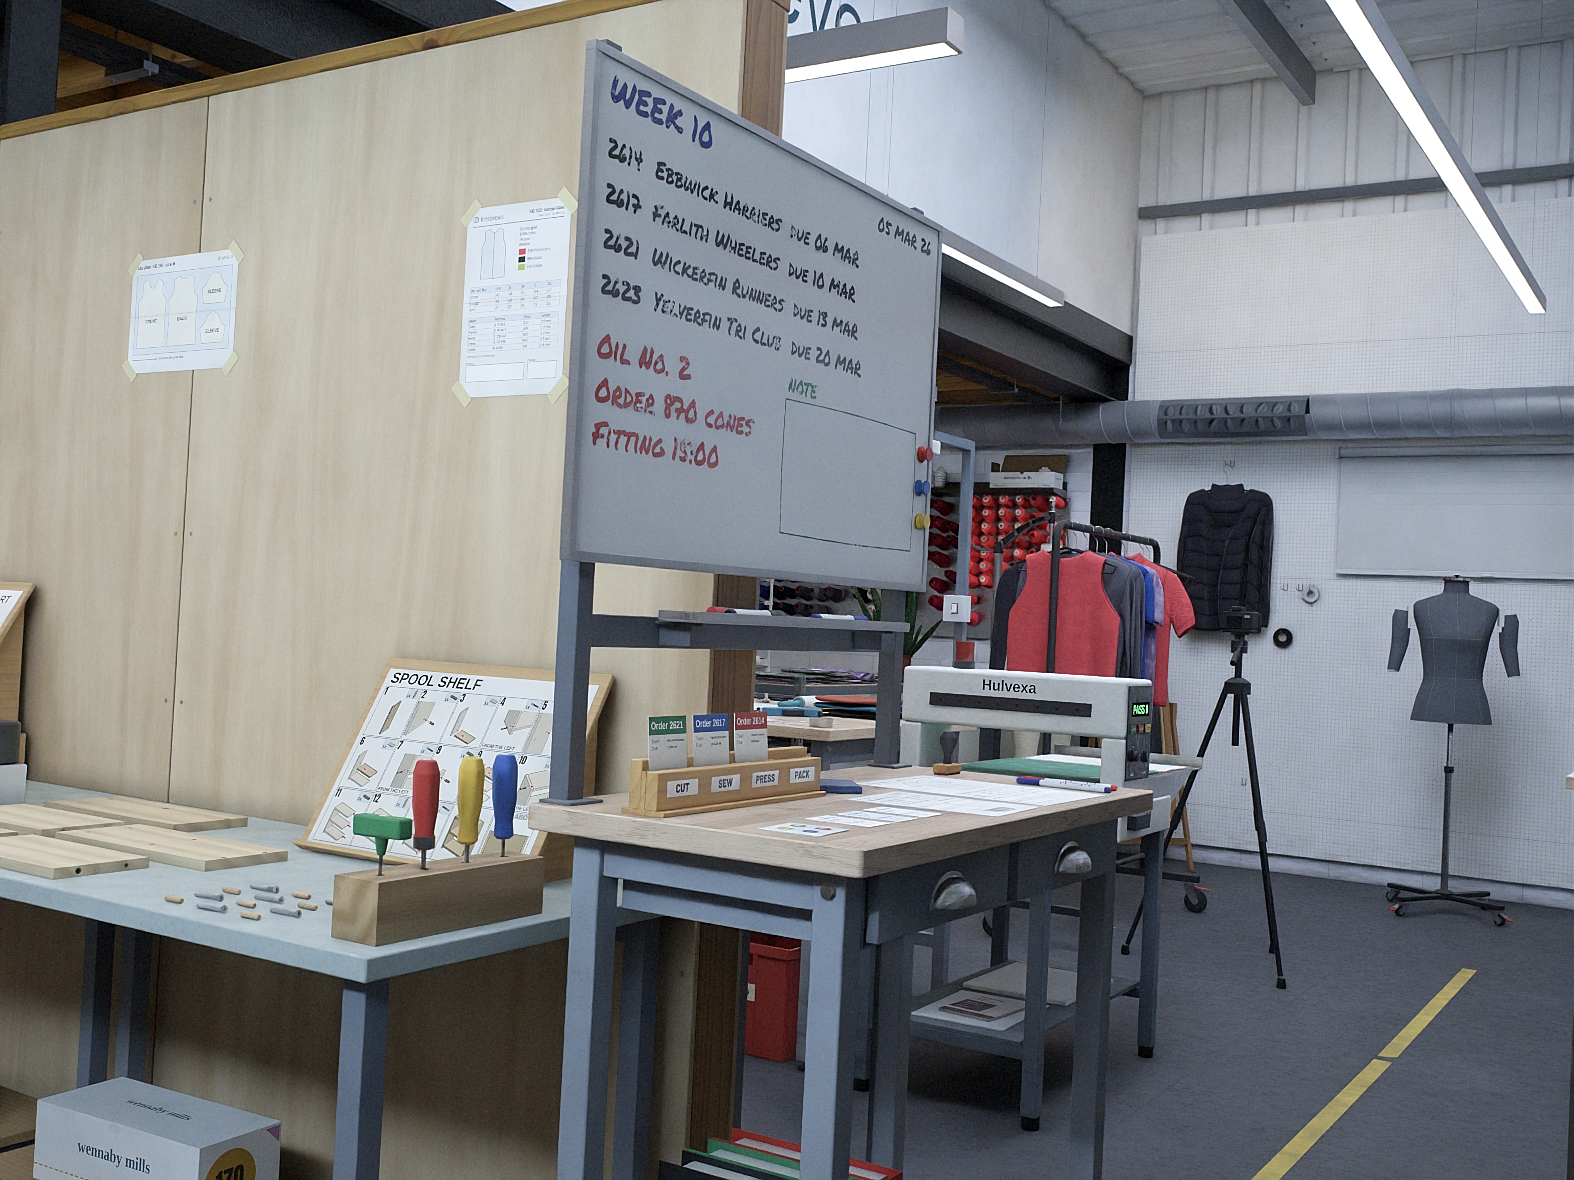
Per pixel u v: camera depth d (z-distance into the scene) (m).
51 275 3.034
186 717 2.758
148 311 2.866
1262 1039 4.641
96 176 2.970
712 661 2.171
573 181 2.335
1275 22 7.455
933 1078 4.072
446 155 2.478
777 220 2.154
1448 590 7.053
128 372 2.889
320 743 2.573
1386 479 7.816
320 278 2.623
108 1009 2.771
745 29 2.192
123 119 2.933
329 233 2.616
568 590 1.845
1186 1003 5.053
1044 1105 3.887
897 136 6.242
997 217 7.066
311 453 2.615
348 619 2.550
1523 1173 3.554
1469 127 7.779
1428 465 7.715
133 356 2.884
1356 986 5.433
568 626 1.843
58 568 2.979
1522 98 7.655
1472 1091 4.200
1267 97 8.324
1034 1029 3.687
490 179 2.425
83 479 2.950
